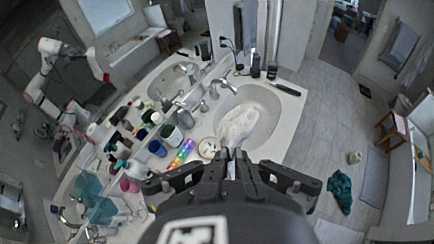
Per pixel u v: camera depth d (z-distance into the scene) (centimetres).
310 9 119.8
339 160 125.9
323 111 164.5
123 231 46.0
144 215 50.9
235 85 85.1
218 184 7.6
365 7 240.9
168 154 66.6
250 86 86.5
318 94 180.7
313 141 145.7
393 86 123.3
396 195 59.6
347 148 130.5
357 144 129.1
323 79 195.6
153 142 62.2
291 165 136.5
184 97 71.6
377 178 96.3
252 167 9.8
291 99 74.3
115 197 50.4
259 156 60.4
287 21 153.2
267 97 86.3
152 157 66.6
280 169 10.0
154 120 50.5
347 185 101.5
